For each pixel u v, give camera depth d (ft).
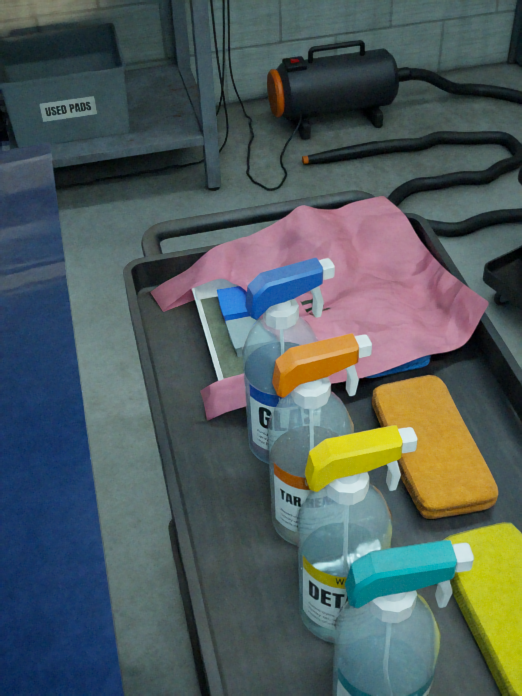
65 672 2.681
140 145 9.042
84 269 8.703
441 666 2.939
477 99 10.796
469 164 9.798
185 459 3.592
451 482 3.352
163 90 9.840
